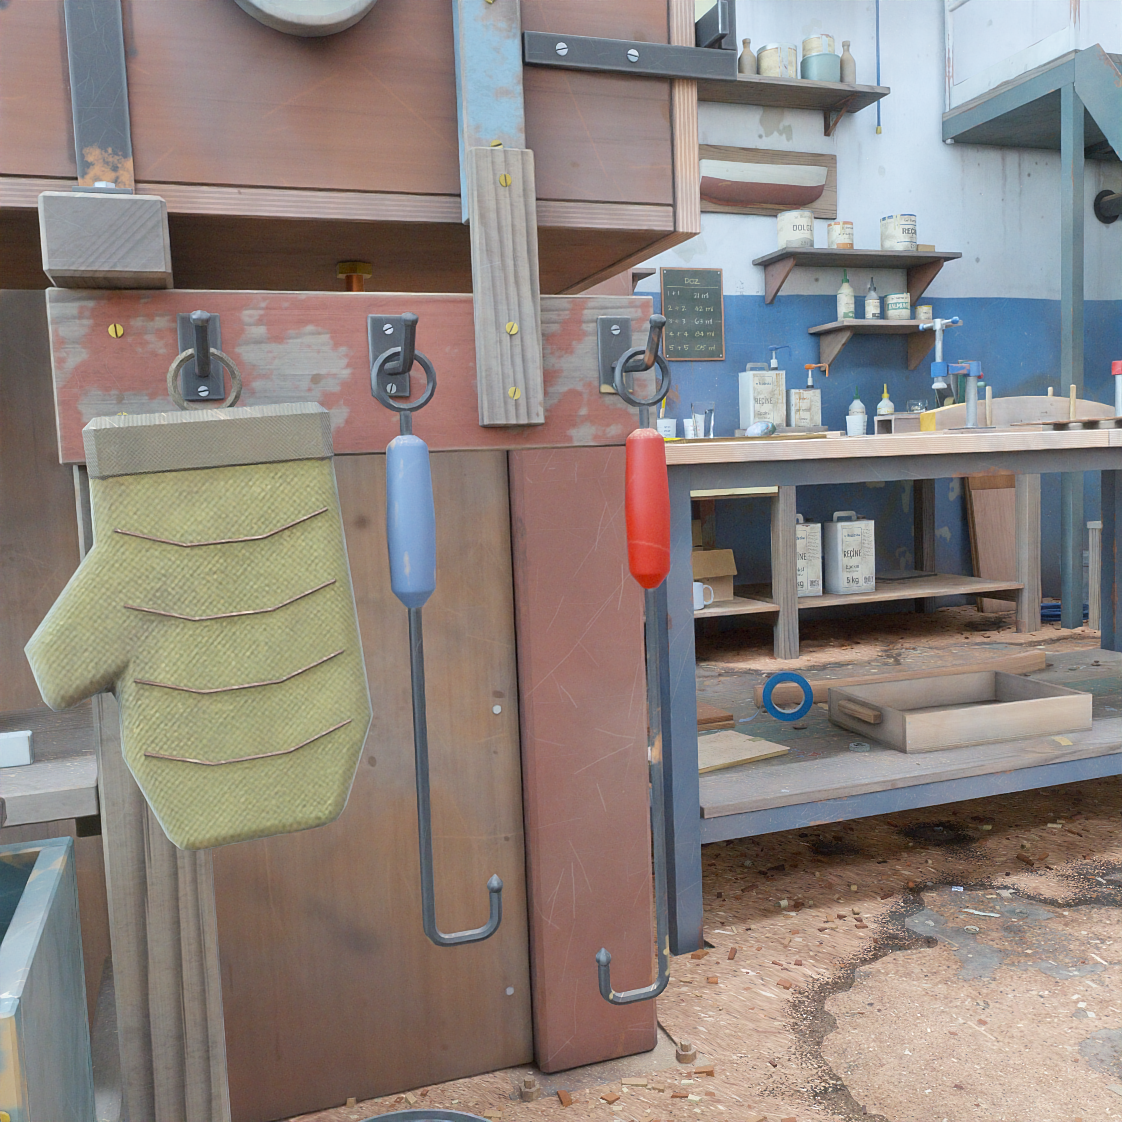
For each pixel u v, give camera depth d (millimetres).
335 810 604
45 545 1132
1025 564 4380
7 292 1103
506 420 667
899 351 5032
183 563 567
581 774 1316
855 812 1738
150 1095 658
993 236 5159
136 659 563
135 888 647
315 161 651
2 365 1107
